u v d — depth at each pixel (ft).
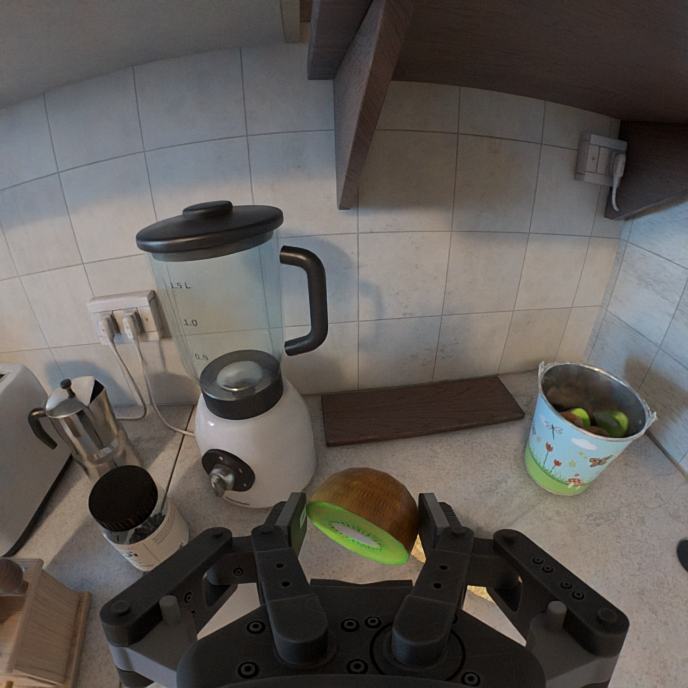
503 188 1.545
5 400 1.164
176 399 2.028
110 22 0.651
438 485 1.491
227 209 0.969
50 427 1.436
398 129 1.370
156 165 1.331
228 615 0.956
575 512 1.261
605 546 1.089
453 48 0.752
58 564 1.068
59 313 1.629
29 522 1.165
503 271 1.794
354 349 1.964
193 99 1.206
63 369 1.823
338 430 1.774
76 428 1.197
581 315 2.018
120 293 1.626
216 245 0.837
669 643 0.691
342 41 0.737
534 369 2.218
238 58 1.141
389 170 1.467
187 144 1.305
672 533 1.047
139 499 0.993
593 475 1.225
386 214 1.577
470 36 0.642
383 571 1.154
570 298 1.936
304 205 1.518
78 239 1.441
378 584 0.282
